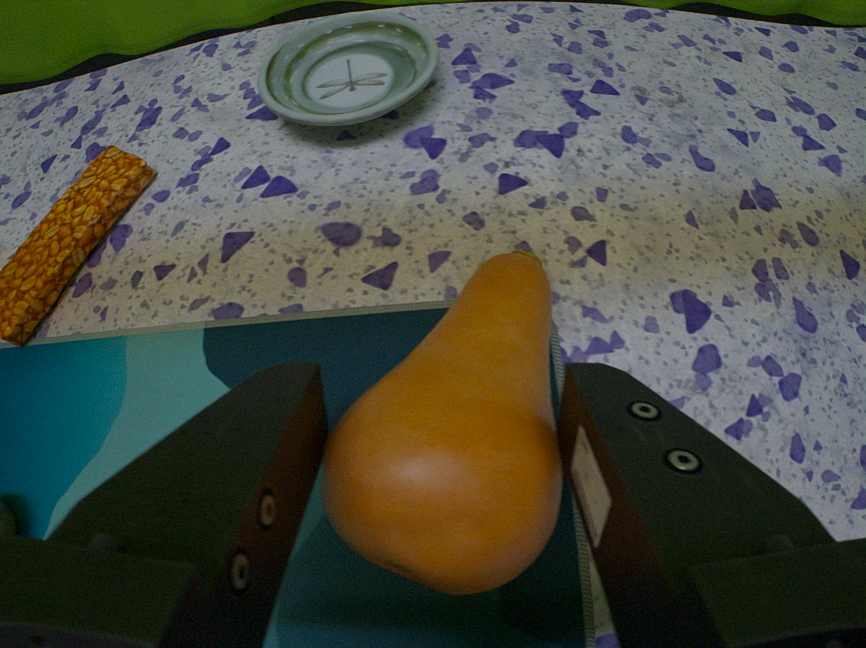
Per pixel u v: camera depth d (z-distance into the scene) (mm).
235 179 222
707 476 78
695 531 66
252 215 213
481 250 201
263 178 221
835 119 233
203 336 188
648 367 180
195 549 62
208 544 63
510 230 204
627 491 76
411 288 195
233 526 67
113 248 211
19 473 166
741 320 185
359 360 182
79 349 188
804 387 173
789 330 183
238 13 264
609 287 193
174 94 252
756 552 57
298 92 230
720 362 179
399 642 144
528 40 255
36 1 238
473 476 101
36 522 159
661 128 226
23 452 170
